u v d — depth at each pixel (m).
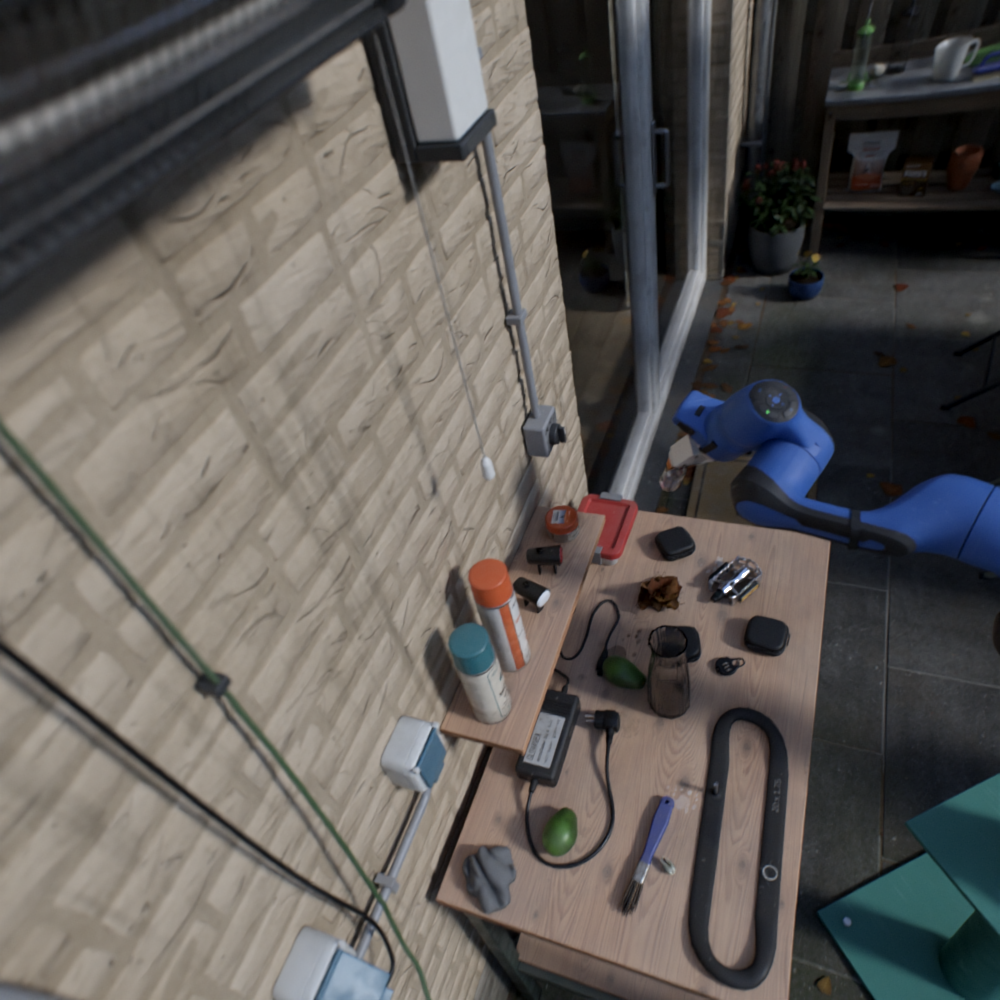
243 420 0.708
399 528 1.019
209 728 0.720
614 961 1.153
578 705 1.425
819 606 1.526
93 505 0.568
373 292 0.881
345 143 0.794
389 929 1.171
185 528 0.659
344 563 0.900
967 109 3.315
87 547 0.568
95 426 0.560
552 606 1.370
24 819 0.548
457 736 1.236
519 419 1.401
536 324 1.412
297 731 0.863
